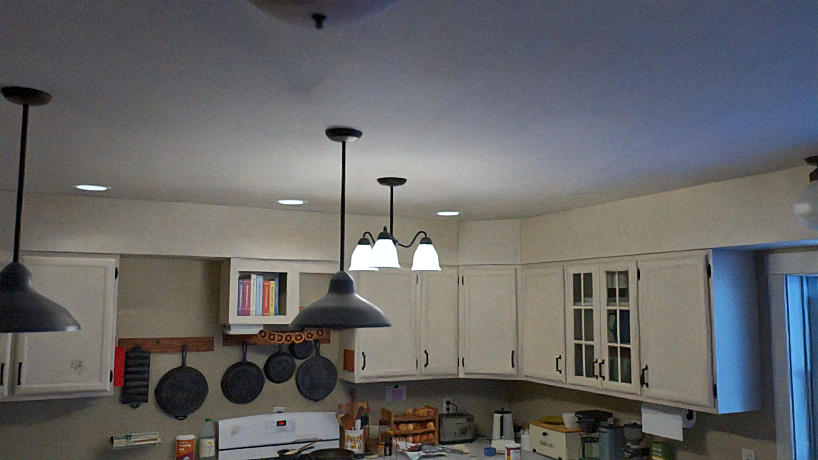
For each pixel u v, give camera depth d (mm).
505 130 2203
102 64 1605
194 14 1324
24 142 1814
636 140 2330
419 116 2042
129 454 3883
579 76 1676
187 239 3817
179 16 1334
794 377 3089
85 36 1436
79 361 3528
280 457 4062
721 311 3140
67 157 2644
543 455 4277
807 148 2439
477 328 4531
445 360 4499
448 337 4525
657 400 3396
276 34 1421
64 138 2336
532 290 4349
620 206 3662
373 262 2844
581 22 1354
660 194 3413
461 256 4593
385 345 4315
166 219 3776
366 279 4292
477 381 4964
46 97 1827
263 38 1443
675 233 3314
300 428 4248
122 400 3870
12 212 3443
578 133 2238
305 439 4245
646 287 3473
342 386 4494
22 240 3452
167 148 2482
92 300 3581
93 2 1273
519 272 4493
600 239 3789
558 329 4089
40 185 3286
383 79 1705
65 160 2701
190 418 4048
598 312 3786
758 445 3218
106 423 3844
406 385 4699
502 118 2060
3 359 3372
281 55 1542
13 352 3412
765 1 1257
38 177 3074
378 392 4606
